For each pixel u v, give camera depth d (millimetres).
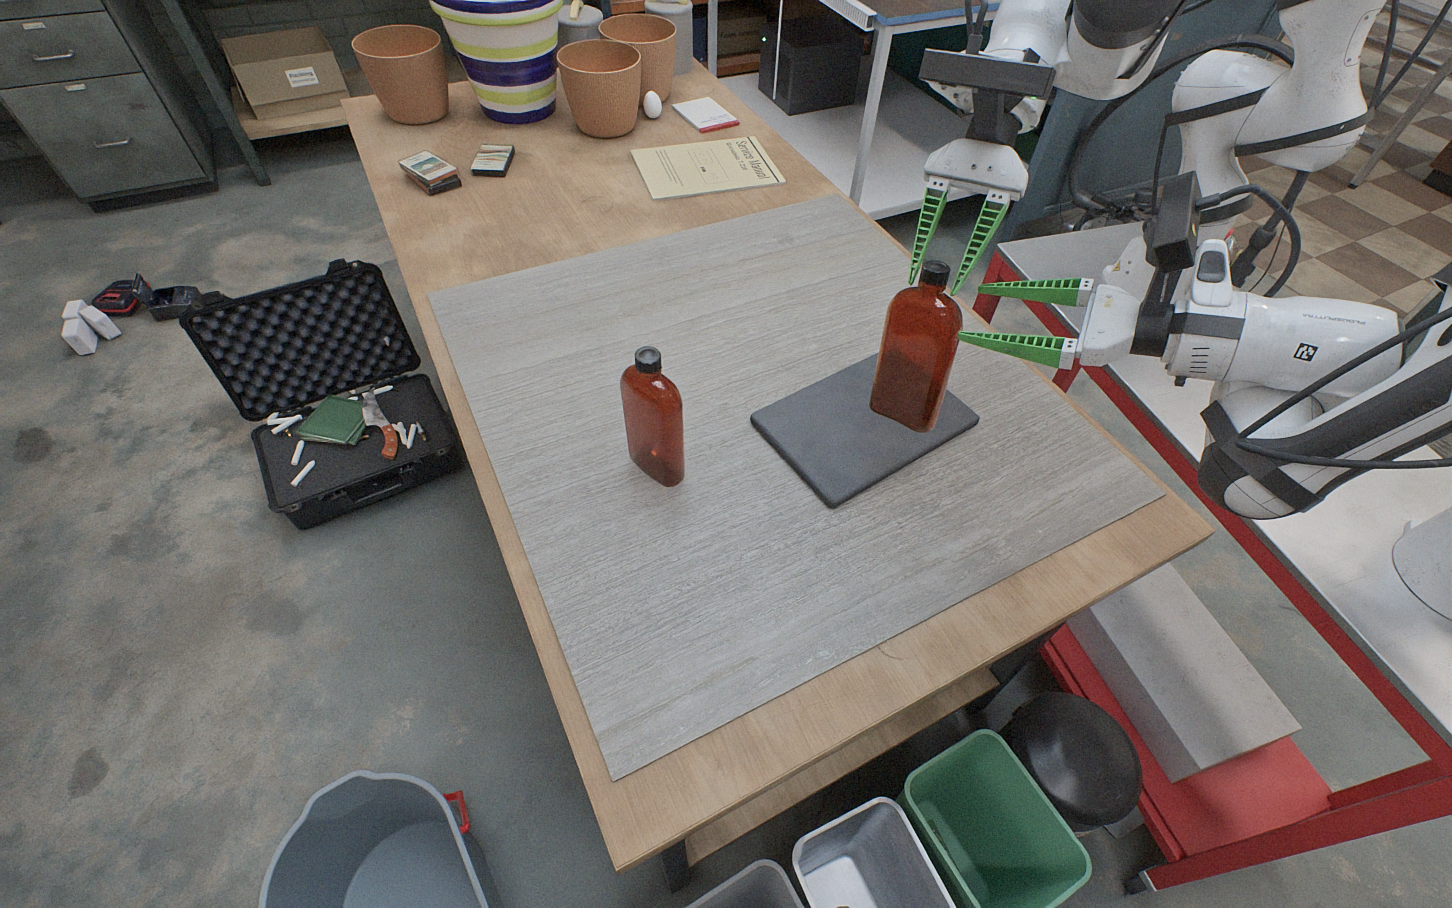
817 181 1495
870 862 1296
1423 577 873
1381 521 954
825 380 1070
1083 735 1208
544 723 1517
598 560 869
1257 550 950
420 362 1994
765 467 979
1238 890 1387
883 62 2075
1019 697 1615
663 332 1150
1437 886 1411
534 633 806
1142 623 1397
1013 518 947
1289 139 946
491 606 1686
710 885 1341
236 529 1782
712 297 1216
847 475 952
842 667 800
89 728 1459
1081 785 1159
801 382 1093
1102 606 1416
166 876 1301
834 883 1351
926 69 670
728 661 795
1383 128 3751
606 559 871
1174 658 1352
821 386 1061
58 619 1604
